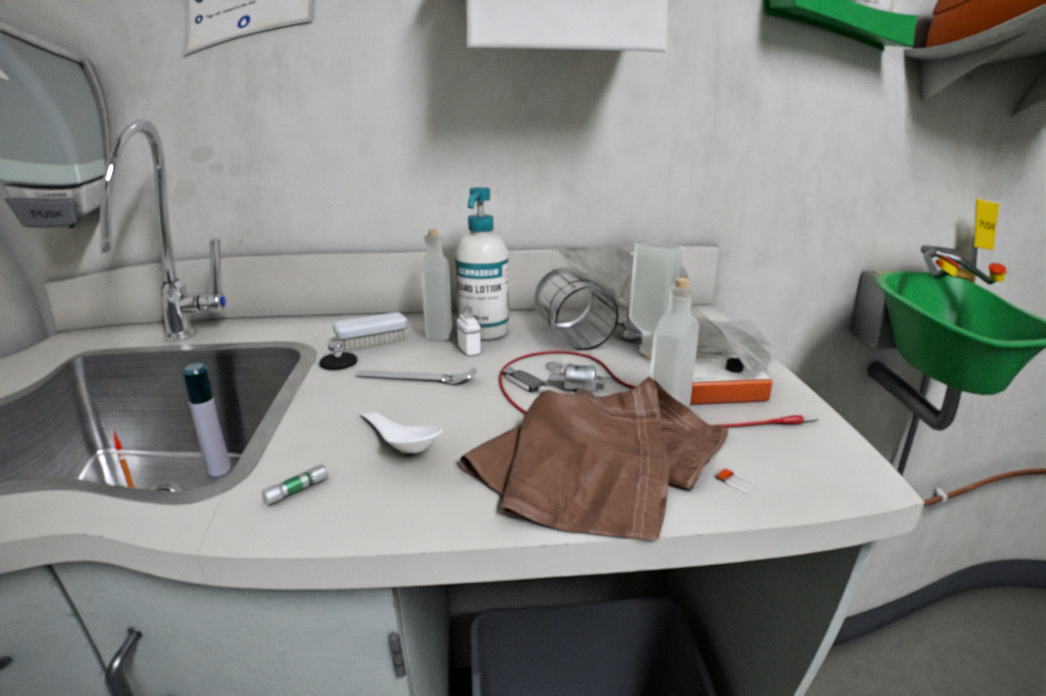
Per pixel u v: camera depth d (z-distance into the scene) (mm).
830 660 1271
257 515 447
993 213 834
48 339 781
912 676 1142
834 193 881
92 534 387
